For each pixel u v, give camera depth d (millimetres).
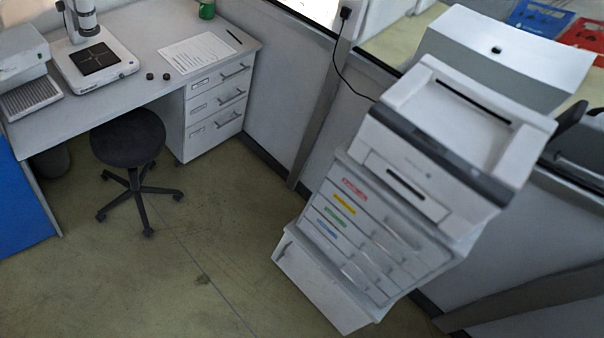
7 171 1217
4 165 1194
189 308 1397
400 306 1304
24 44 1226
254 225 1700
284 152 1818
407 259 789
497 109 747
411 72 871
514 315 960
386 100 798
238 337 1285
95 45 1566
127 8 1916
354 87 1284
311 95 1506
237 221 1724
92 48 1549
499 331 1036
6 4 1566
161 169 1998
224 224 1716
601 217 719
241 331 1303
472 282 1057
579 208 744
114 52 1537
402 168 760
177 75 1470
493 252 963
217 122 1844
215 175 1952
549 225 815
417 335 1214
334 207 988
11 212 1344
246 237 1652
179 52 1589
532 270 887
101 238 1678
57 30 1773
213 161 2027
